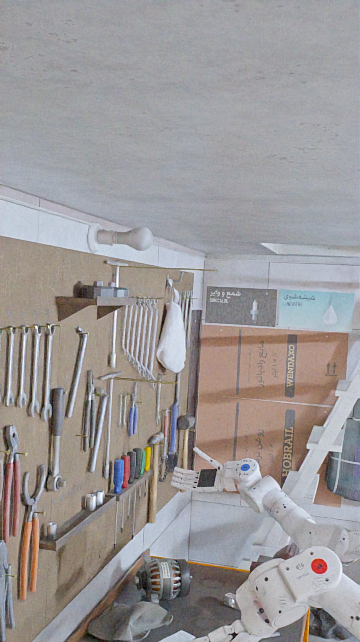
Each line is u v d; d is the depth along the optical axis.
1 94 0.775
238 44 0.584
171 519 3.018
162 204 1.636
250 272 3.273
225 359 3.302
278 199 1.457
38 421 1.607
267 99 0.738
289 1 0.496
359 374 2.670
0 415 1.434
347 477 3.075
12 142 1.028
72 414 1.797
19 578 1.565
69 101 0.787
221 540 3.334
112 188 1.427
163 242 2.638
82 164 1.174
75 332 1.783
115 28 0.563
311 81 0.671
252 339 3.267
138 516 2.416
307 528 2.002
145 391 2.406
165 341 2.509
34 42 0.606
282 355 3.233
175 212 1.780
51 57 0.642
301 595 1.250
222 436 3.313
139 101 0.771
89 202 1.673
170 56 0.621
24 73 0.694
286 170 1.130
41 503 1.651
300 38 0.564
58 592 1.783
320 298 3.189
